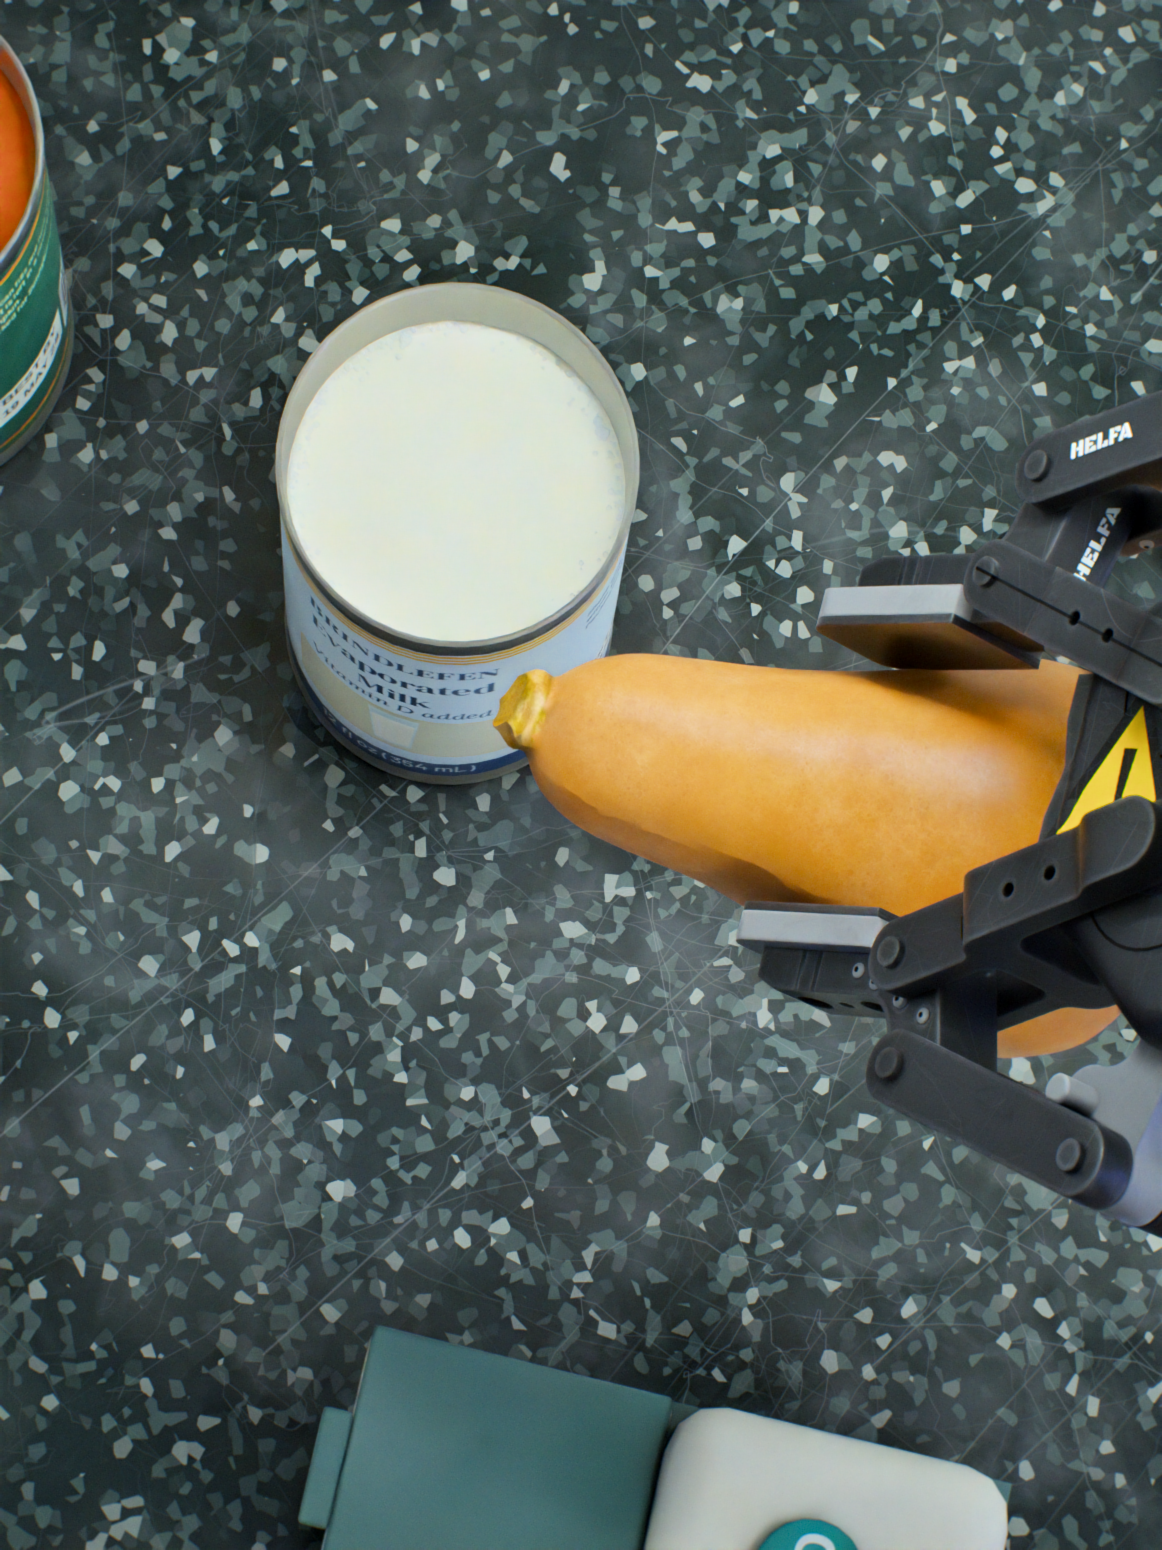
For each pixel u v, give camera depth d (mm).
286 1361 997
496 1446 950
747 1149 1013
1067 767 738
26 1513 987
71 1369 995
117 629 1036
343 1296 1001
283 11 1074
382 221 1063
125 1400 994
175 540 1042
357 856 1026
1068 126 1076
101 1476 989
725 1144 1013
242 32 1073
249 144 1066
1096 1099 715
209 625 1037
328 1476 947
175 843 1024
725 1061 1018
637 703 791
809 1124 1015
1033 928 726
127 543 1041
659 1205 1009
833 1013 786
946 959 742
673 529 1047
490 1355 955
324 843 1026
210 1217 1004
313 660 992
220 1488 990
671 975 1022
